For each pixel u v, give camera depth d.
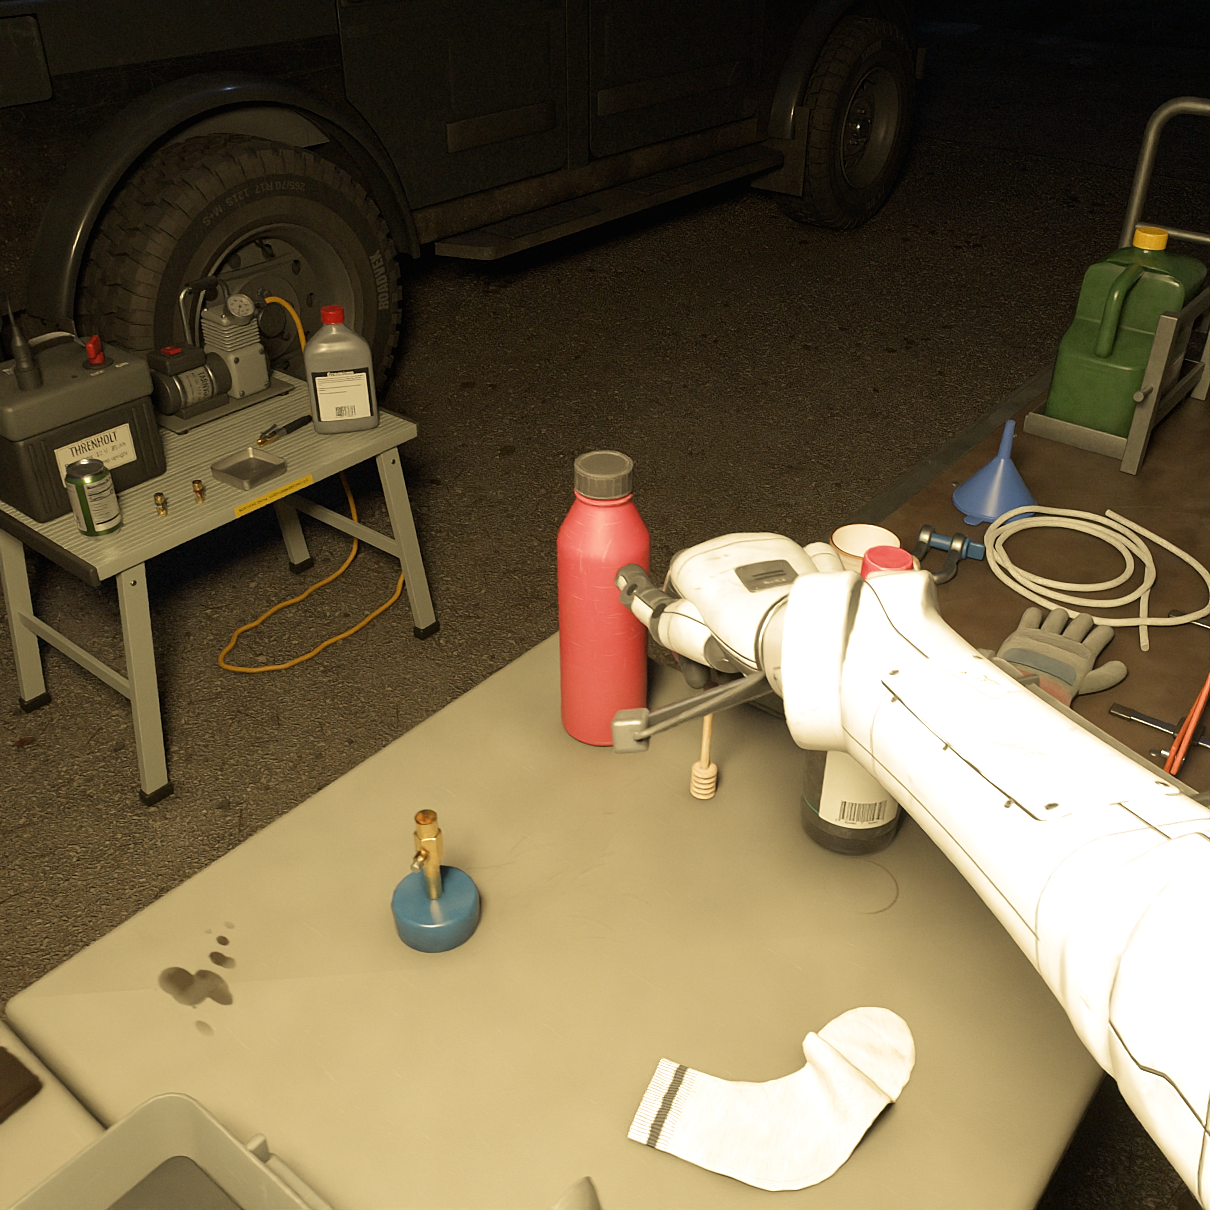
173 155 2.605
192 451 2.086
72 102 2.395
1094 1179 1.461
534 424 3.322
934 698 0.444
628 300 4.204
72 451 1.850
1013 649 1.298
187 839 1.951
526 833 0.917
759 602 0.680
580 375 3.622
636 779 0.970
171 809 2.009
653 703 1.054
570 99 3.545
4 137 2.315
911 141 6.456
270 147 2.677
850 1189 0.675
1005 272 4.518
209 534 2.795
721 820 0.930
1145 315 1.750
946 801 0.401
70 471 1.772
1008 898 0.355
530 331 3.937
